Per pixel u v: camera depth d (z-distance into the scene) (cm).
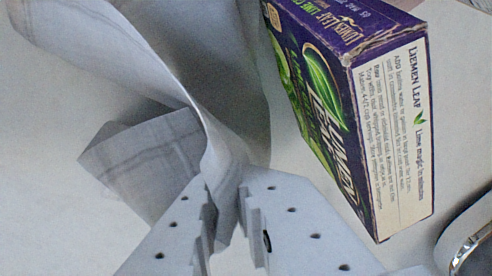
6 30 15.6
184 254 7.6
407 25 10.6
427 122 12.0
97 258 21.4
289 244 7.4
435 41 20.0
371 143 11.9
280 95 19.3
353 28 11.3
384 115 11.5
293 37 14.2
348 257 6.7
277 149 20.7
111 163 11.9
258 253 9.1
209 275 8.8
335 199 23.2
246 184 9.7
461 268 23.8
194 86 17.5
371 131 11.7
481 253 22.8
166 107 18.4
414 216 13.8
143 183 11.5
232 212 10.3
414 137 12.2
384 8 11.8
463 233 24.4
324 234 7.5
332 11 12.6
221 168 9.3
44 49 15.4
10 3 14.6
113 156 12.0
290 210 8.5
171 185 11.5
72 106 17.4
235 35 16.1
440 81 21.2
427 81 11.3
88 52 14.5
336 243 7.1
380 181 12.6
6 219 19.2
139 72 13.8
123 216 20.5
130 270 7.3
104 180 11.9
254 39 17.6
